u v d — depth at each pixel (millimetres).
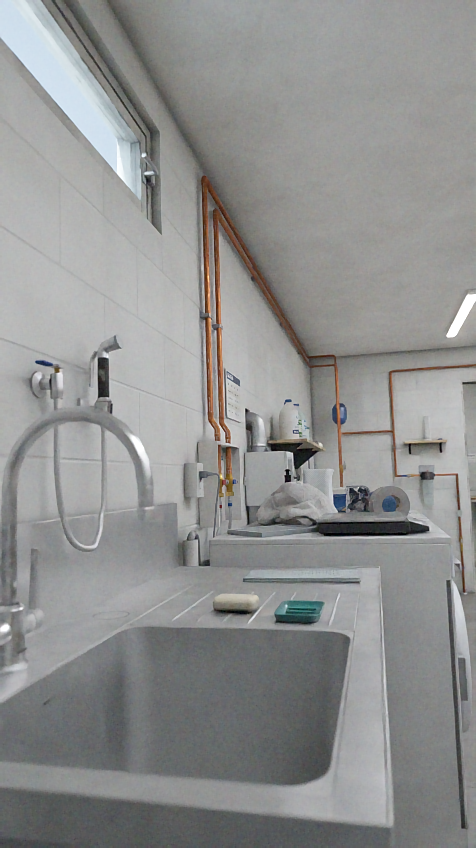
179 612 1164
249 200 2621
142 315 1635
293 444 3538
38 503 1085
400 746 1669
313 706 981
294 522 2209
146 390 1636
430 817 1637
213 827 456
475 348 5760
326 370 6087
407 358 5905
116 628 1051
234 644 1024
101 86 1527
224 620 1082
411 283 3825
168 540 1713
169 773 1023
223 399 2342
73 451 1221
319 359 6113
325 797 473
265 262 3374
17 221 1065
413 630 1686
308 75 1820
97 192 1395
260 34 1647
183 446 1929
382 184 2515
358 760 533
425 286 3895
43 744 785
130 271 1567
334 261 3393
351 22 1614
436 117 2055
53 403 1154
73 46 1385
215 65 1764
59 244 1208
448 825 1624
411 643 1684
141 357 1612
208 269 2223
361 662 814
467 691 1712
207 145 2182
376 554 1726
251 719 1002
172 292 1899
